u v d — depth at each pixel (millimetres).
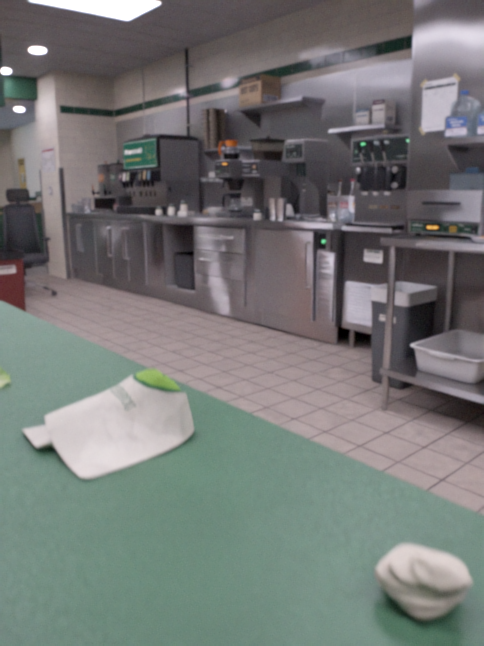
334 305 3962
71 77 6959
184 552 315
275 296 4345
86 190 7372
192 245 5841
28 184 12263
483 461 2276
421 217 2640
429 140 3114
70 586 286
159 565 304
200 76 5899
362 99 4371
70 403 545
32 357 702
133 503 367
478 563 301
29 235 6332
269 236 4290
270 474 404
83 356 706
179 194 5981
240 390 3151
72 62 6464
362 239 3727
